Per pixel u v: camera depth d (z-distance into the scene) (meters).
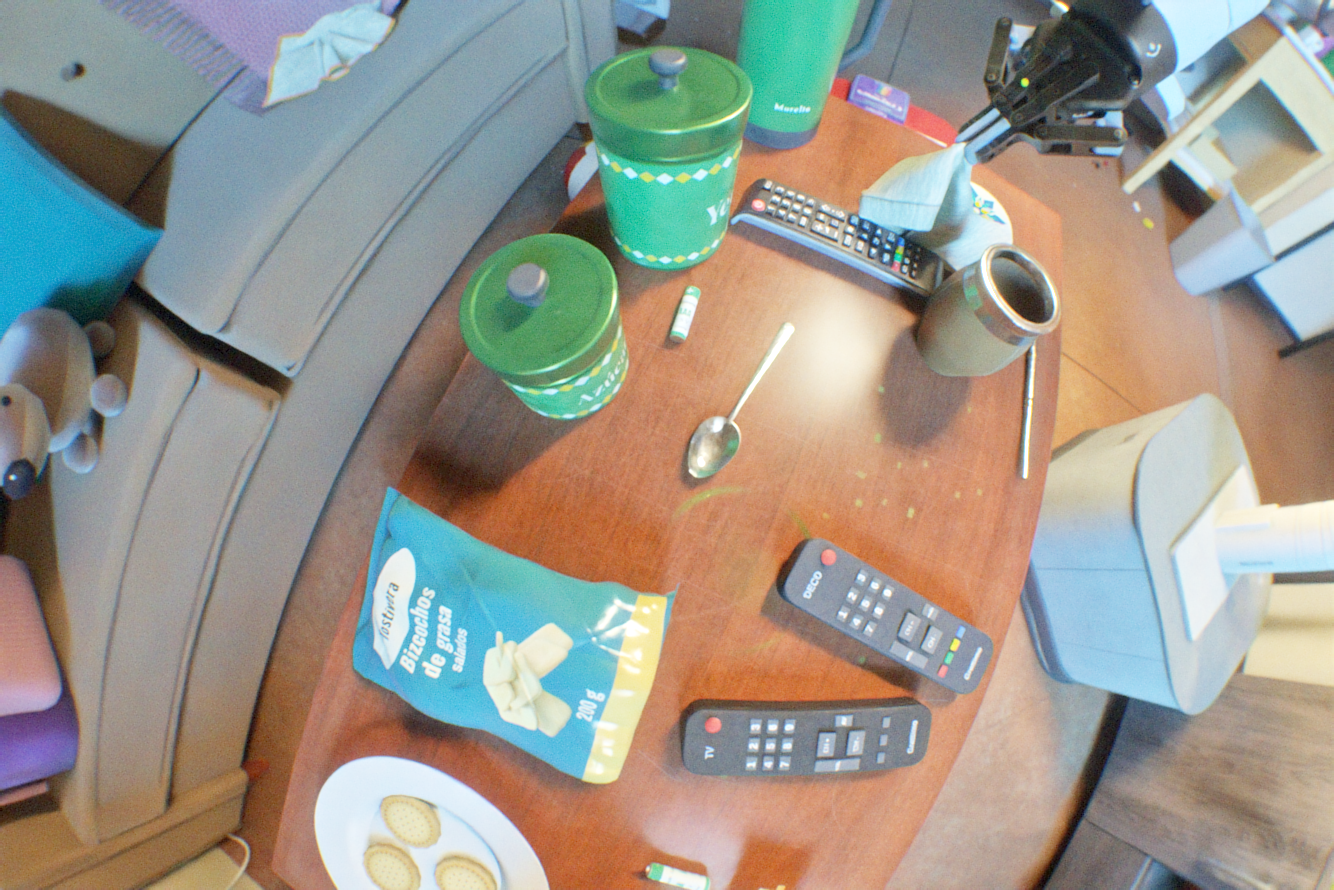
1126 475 0.426
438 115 0.408
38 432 0.144
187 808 0.318
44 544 0.216
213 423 0.315
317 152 0.311
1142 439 0.439
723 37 0.977
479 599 0.205
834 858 0.218
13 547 0.210
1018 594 0.257
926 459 0.277
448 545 0.224
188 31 0.232
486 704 0.204
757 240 0.313
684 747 0.221
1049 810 0.552
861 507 0.270
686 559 0.263
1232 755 0.284
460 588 0.211
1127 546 0.408
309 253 0.354
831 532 0.267
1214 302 0.841
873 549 0.264
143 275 0.288
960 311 0.226
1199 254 0.734
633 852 0.220
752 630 0.254
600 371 0.232
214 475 0.334
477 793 0.227
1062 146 0.179
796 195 0.300
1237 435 0.415
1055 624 0.569
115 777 0.204
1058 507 0.547
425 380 0.731
